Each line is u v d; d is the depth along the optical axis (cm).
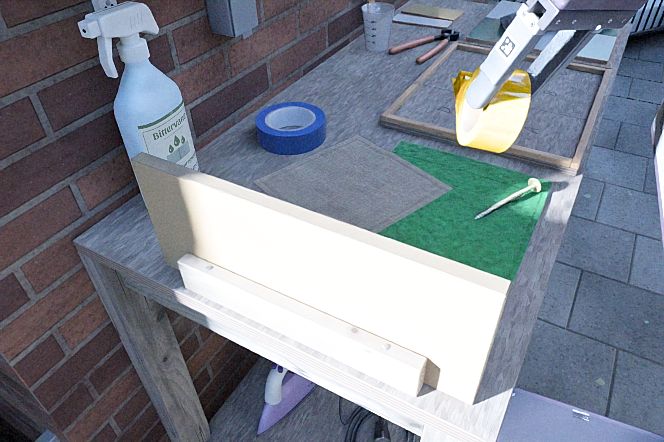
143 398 92.3
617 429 108.4
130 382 87.6
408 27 126.0
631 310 163.8
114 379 83.8
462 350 43.6
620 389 142.3
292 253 48.0
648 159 231.2
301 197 73.1
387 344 47.8
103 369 80.7
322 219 44.6
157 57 70.7
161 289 61.7
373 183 74.6
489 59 46.0
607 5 40.4
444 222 67.7
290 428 111.2
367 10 117.5
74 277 70.0
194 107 80.4
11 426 114.2
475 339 41.9
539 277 60.2
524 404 113.3
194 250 57.4
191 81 78.0
